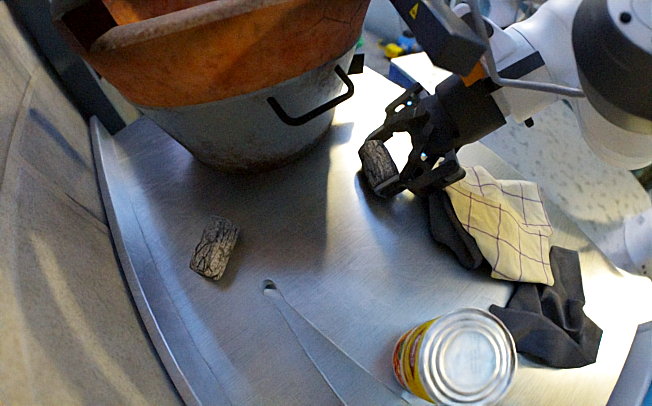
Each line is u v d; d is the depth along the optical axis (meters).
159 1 0.273
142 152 0.396
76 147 0.286
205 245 0.272
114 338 0.167
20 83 0.173
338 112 0.426
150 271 0.272
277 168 0.370
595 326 0.249
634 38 0.071
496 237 0.284
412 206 0.339
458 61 0.148
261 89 0.218
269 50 0.182
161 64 0.160
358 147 0.388
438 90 0.248
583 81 0.119
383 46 2.027
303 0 0.156
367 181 0.358
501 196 0.315
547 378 0.228
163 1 0.278
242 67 0.186
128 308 0.216
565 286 0.277
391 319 0.272
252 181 0.360
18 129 0.153
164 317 0.232
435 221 0.304
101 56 0.145
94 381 0.116
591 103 0.128
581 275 0.283
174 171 0.372
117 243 0.249
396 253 0.309
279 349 0.257
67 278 0.151
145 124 0.432
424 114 0.278
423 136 0.274
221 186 0.357
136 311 0.227
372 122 0.414
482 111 0.226
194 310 0.275
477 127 0.239
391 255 0.308
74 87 0.321
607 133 0.137
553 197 0.516
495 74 0.185
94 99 0.364
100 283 0.195
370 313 0.276
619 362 0.222
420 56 0.780
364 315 0.275
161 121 0.243
